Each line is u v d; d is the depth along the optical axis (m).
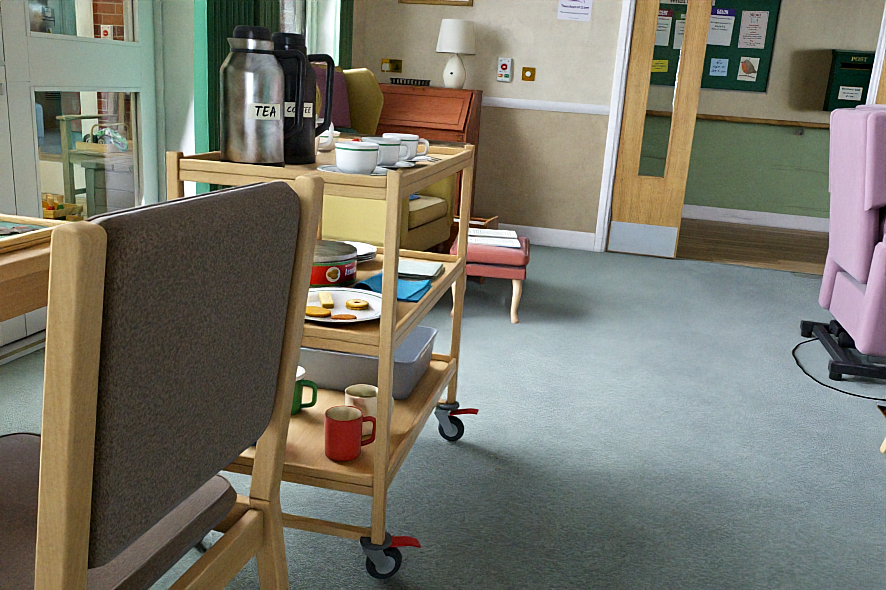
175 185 1.461
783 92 6.515
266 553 1.151
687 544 1.845
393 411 1.899
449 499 1.974
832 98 6.286
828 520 1.994
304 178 0.989
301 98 1.567
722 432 2.485
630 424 2.499
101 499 0.723
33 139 2.796
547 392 2.717
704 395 2.788
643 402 2.686
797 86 6.478
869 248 2.932
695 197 6.893
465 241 2.151
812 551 1.849
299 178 0.991
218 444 0.923
